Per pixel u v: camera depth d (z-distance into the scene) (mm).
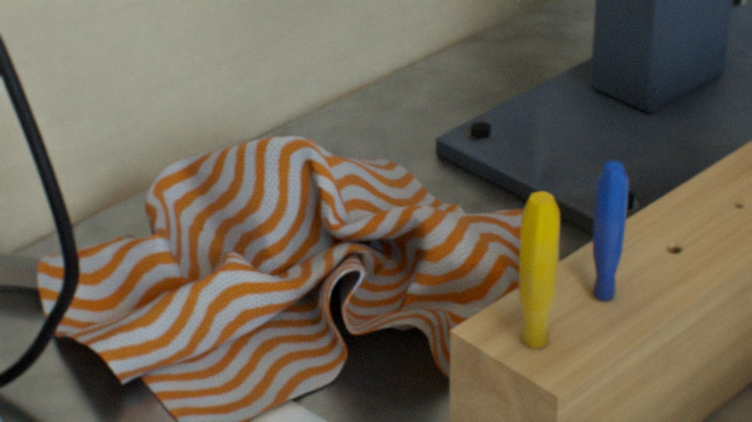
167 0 840
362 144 894
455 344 609
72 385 708
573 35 1012
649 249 654
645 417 632
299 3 915
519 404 592
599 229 602
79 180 846
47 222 842
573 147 862
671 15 863
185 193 800
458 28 1035
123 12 821
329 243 791
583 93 917
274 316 748
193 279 770
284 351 723
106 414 689
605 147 861
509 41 1006
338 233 747
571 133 876
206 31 870
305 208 778
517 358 591
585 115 894
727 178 702
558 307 619
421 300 734
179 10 849
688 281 633
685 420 662
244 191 770
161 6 838
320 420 680
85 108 829
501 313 617
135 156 869
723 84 923
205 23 867
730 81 926
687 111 895
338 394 698
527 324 593
